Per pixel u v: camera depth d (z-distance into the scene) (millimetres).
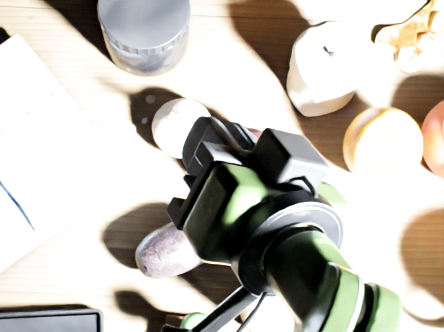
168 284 927
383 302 498
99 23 995
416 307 932
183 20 915
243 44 996
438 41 1007
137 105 973
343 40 928
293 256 530
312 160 561
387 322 493
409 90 991
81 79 978
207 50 993
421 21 1007
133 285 925
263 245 546
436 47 1005
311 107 967
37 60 965
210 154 560
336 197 587
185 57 989
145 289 924
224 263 561
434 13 1006
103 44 989
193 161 627
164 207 947
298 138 582
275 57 994
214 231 546
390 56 1000
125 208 945
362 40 1003
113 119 968
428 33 1004
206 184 557
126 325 915
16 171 934
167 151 940
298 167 556
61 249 931
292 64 943
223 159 560
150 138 965
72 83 976
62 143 943
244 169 560
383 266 941
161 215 944
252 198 540
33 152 941
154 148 962
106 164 937
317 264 521
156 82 981
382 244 947
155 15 915
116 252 933
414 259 944
